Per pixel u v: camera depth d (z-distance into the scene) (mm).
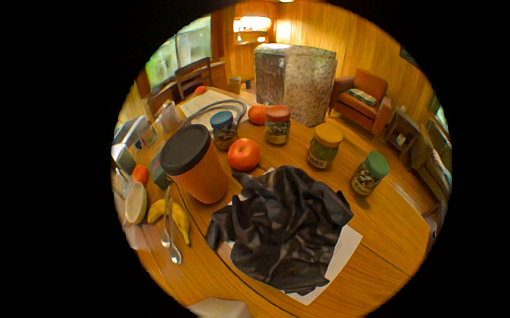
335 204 164
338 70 1793
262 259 156
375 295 103
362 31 838
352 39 1109
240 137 339
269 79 1129
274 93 1181
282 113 261
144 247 126
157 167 211
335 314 96
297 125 375
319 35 1413
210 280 138
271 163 291
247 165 251
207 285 129
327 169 280
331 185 263
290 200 187
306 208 173
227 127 282
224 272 154
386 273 132
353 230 205
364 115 1343
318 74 988
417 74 666
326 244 185
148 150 313
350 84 1553
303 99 1160
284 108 275
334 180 271
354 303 105
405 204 226
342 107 1495
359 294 118
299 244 181
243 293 133
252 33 1654
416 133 924
